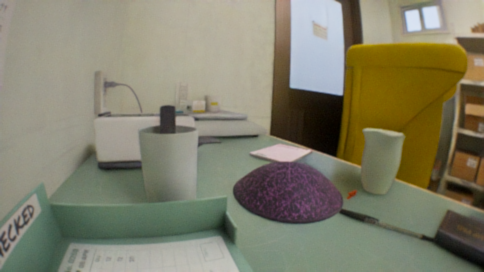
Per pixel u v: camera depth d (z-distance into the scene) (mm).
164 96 846
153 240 147
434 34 1142
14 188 106
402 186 265
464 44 745
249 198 230
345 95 973
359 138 924
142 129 214
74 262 92
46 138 192
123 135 299
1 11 55
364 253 132
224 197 173
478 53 700
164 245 142
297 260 137
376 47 770
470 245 66
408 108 676
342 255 136
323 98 1329
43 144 183
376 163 242
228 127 634
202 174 328
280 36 1024
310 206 202
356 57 882
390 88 750
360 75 878
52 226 101
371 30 1435
